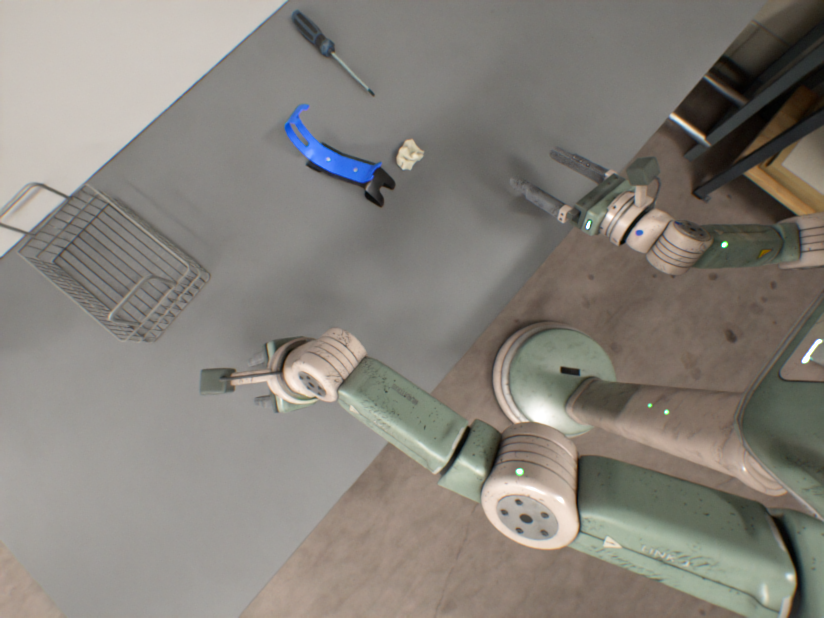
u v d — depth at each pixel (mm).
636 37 684
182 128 652
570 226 622
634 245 459
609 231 471
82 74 532
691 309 1377
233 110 658
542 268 1403
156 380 579
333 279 606
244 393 576
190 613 524
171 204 628
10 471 556
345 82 668
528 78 669
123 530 542
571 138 649
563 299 1383
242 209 627
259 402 473
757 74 1464
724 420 580
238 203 629
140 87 602
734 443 528
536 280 1395
